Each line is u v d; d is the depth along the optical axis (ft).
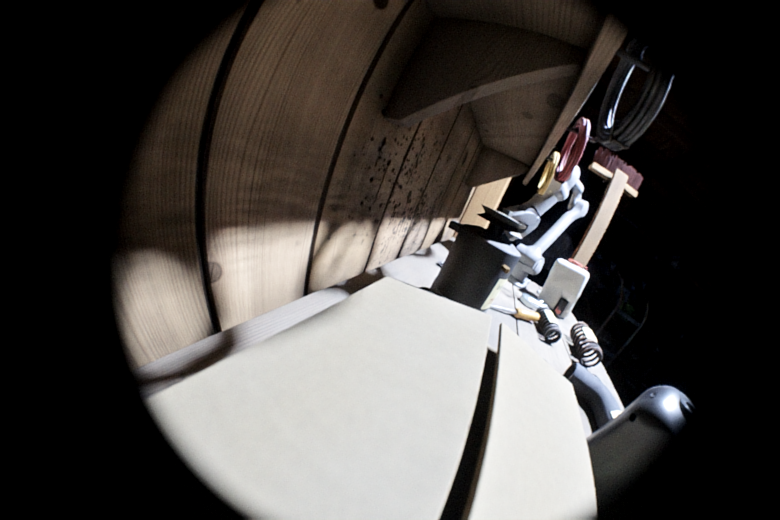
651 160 6.062
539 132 1.193
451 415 0.183
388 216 1.229
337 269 1.021
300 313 0.674
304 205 0.635
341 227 0.887
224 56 0.173
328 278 0.984
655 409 0.188
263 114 0.341
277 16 0.188
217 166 0.308
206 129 0.264
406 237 1.667
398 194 1.193
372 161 0.829
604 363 4.382
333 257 0.942
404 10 0.411
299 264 0.750
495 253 0.810
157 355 0.252
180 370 0.252
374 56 0.485
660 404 0.187
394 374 0.229
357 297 0.388
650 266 15.761
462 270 0.886
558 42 0.370
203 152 0.280
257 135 0.361
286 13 0.197
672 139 3.776
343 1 0.261
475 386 0.230
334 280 1.043
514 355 0.333
